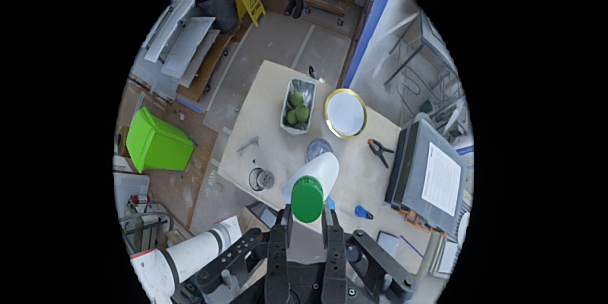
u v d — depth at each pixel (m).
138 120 0.894
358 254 0.099
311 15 1.658
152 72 1.190
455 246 0.568
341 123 0.694
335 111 0.700
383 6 0.303
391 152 0.663
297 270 0.079
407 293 0.053
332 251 0.083
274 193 0.695
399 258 0.625
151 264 0.210
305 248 1.428
